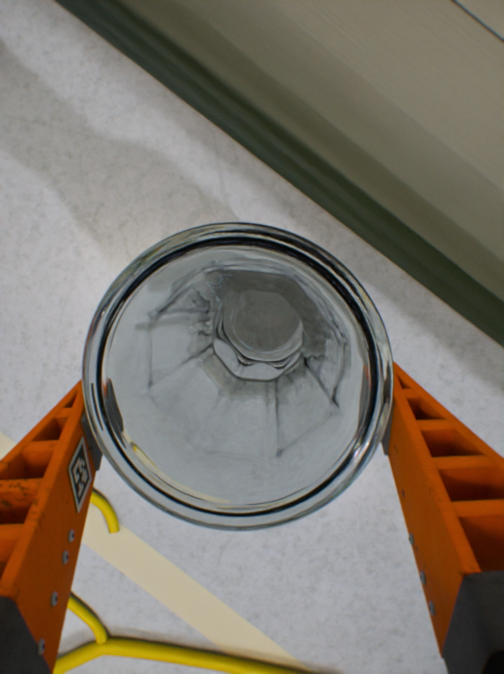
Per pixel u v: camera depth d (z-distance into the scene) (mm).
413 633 373
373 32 262
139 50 736
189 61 593
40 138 357
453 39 227
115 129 353
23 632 99
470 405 355
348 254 351
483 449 117
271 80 452
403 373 143
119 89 350
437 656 374
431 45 240
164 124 351
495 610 88
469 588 92
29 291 368
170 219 356
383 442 143
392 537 368
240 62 466
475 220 392
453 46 231
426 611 371
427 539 113
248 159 349
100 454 147
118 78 350
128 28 679
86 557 385
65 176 358
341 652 378
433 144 336
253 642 382
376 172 468
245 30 382
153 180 355
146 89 349
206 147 350
